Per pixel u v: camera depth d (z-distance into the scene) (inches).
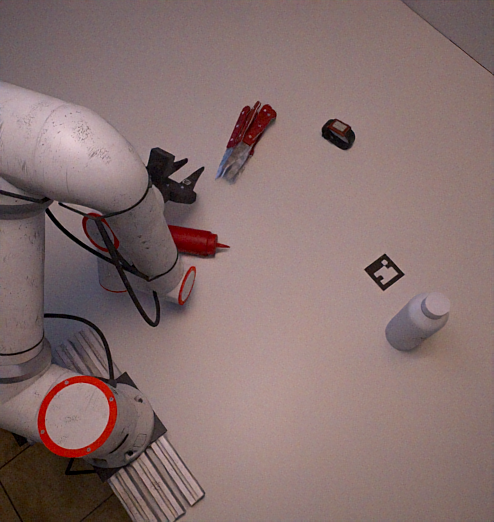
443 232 44.23
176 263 33.41
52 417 28.98
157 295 36.92
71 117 21.61
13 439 66.85
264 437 37.84
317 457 37.33
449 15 50.72
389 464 37.18
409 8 54.02
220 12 53.78
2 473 65.34
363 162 46.90
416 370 39.74
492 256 43.39
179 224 44.46
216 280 42.50
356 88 50.09
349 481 36.74
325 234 44.14
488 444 37.73
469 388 39.24
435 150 47.40
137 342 40.50
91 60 51.29
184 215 44.80
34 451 66.30
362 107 49.23
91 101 49.40
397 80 50.46
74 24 53.05
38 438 29.76
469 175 46.39
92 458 34.08
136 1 54.31
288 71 50.87
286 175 46.37
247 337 40.67
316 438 37.82
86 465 65.67
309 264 43.07
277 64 51.20
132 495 35.46
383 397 38.96
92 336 39.46
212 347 40.36
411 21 53.35
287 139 47.84
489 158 47.07
